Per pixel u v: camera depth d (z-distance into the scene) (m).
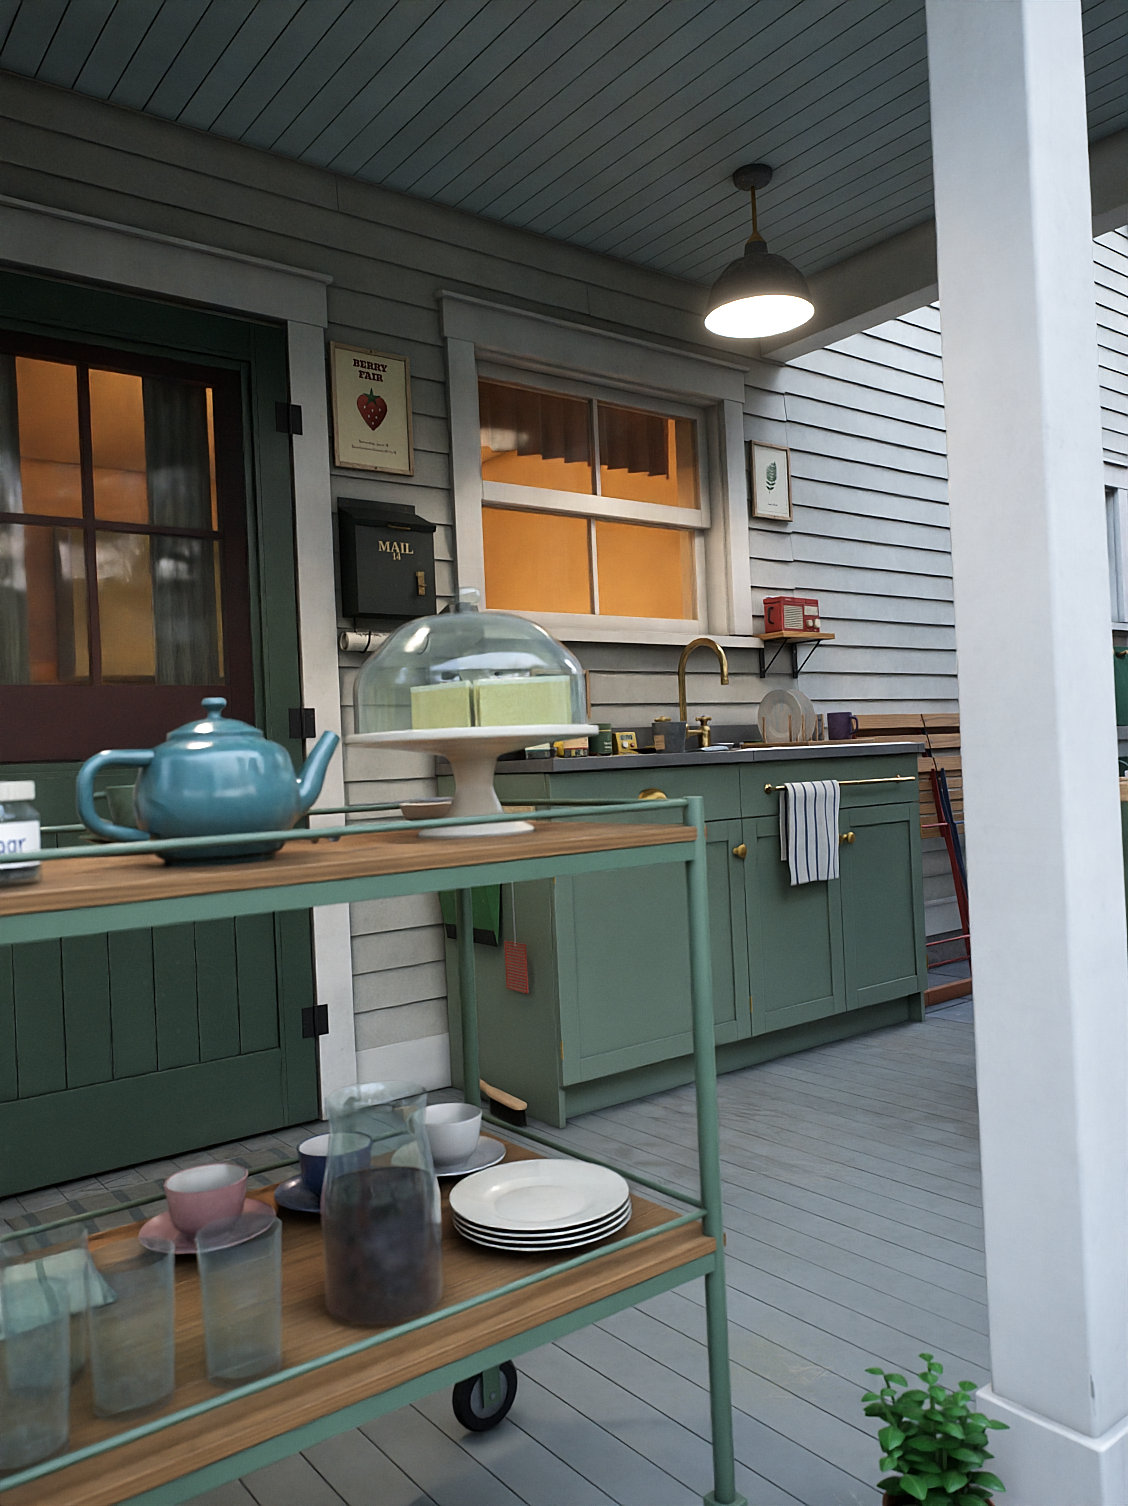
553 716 1.202
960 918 4.623
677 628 3.861
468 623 3.237
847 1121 2.699
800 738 3.657
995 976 1.233
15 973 2.459
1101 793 1.210
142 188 2.708
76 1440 0.846
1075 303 1.212
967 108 1.227
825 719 4.171
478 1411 1.501
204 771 0.909
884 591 4.412
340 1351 0.906
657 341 3.726
